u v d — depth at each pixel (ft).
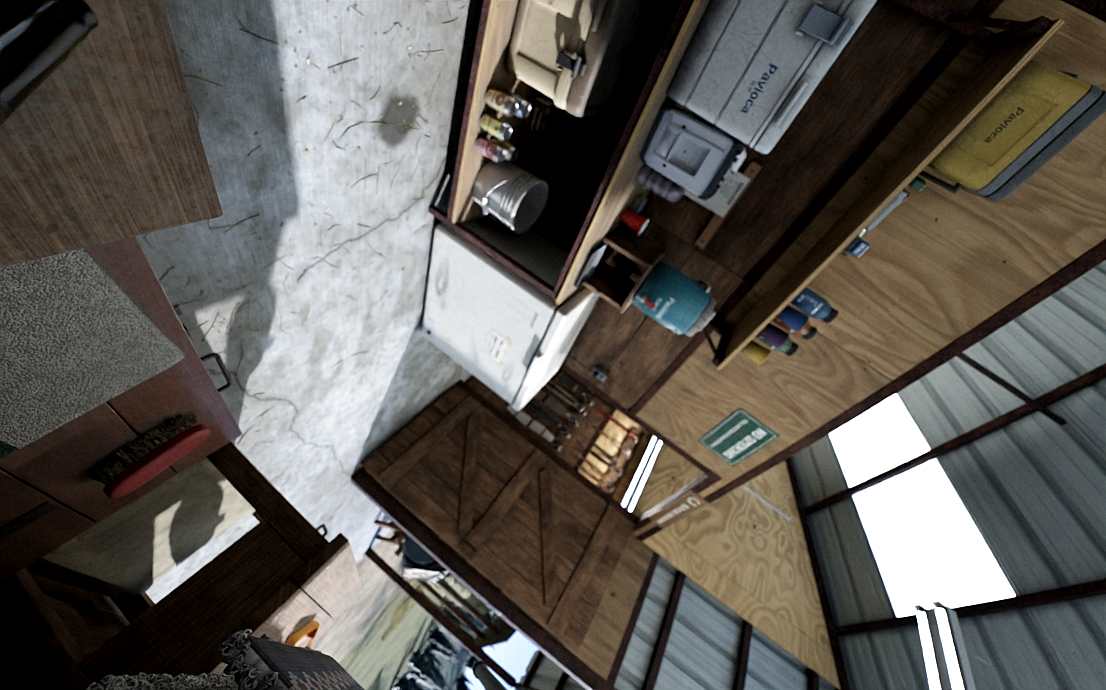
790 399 6.169
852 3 2.503
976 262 4.099
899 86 3.743
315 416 6.319
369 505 11.601
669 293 4.913
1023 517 7.952
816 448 14.558
